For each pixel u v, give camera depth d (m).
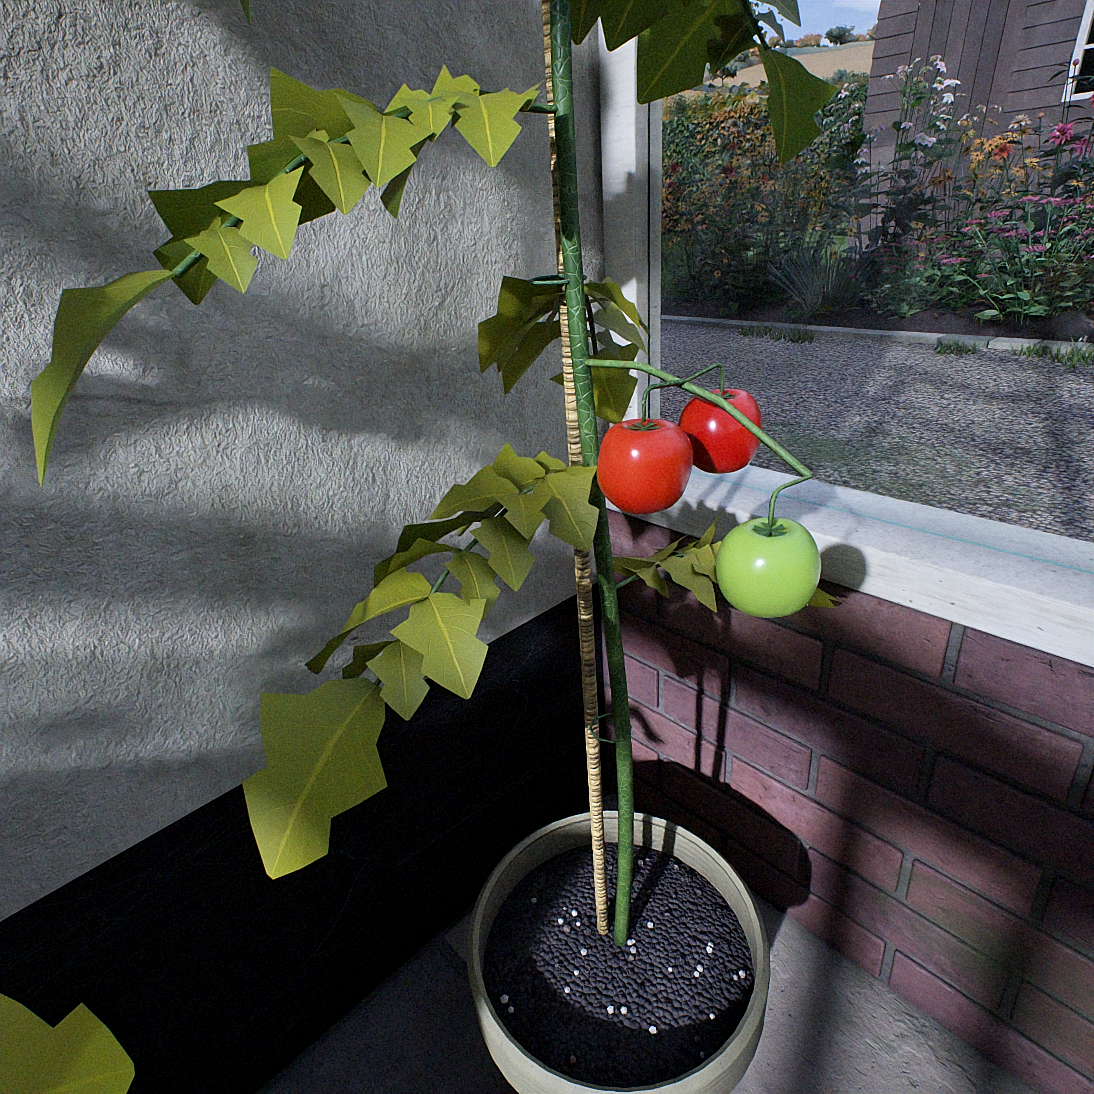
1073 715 0.599
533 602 0.915
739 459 0.413
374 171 0.306
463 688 0.351
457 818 0.929
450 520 0.387
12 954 0.592
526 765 1.002
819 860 0.872
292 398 0.618
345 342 0.637
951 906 0.757
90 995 0.648
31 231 0.470
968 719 0.666
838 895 0.870
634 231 0.774
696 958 0.693
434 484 0.750
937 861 0.748
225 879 0.709
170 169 0.512
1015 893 0.698
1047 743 0.622
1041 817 0.651
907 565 0.641
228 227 0.303
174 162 0.513
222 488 0.598
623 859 0.645
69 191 0.478
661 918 0.730
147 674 0.600
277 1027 0.814
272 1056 0.822
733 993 0.665
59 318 0.309
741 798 0.934
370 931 0.875
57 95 0.462
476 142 0.330
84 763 0.586
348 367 0.645
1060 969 0.694
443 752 0.875
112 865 0.626
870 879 0.832
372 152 0.308
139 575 0.573
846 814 0.815
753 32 0.506
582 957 0.699
